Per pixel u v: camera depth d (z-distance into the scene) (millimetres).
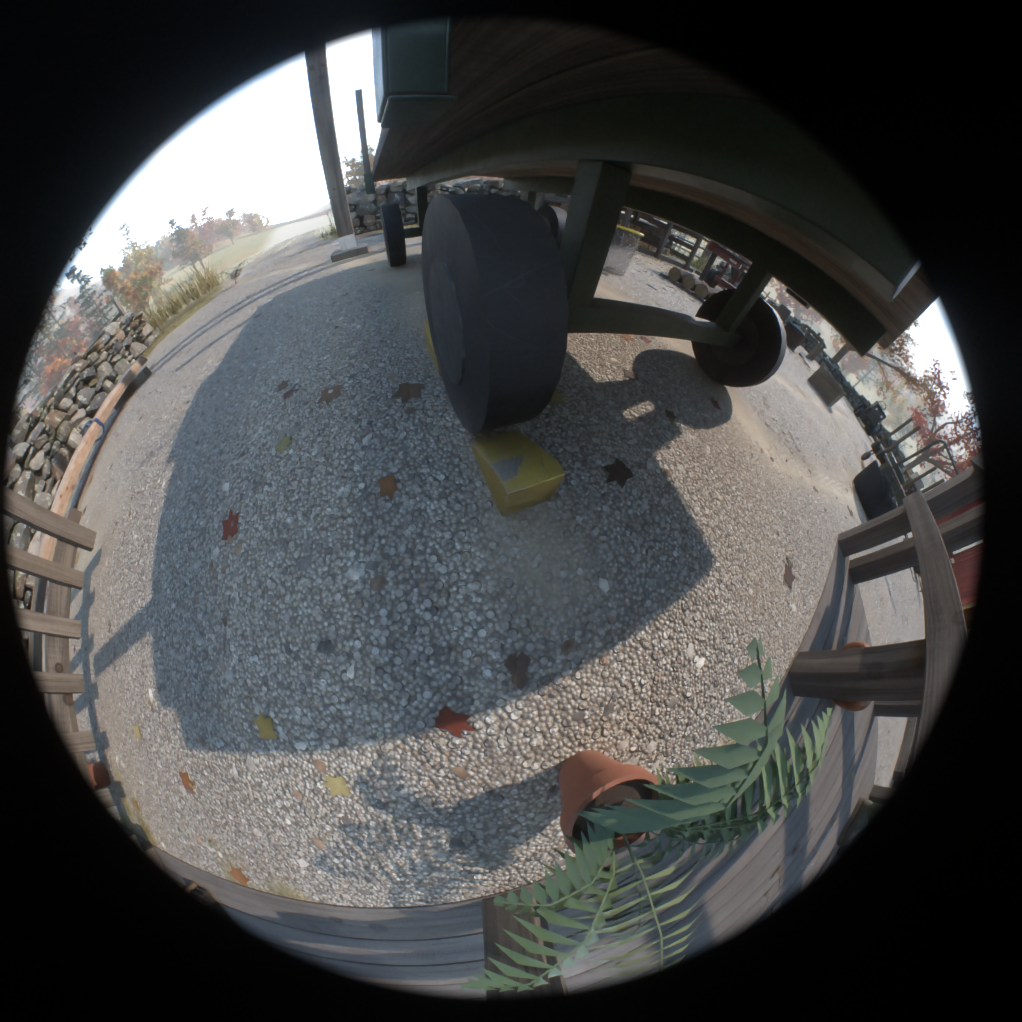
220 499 388
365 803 199
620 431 530
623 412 561
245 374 585
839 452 832
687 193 255
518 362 247
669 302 1187
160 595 266
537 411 358
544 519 425
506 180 874
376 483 432
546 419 523
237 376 583
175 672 209
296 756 215
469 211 148
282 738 224
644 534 425
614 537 419
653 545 417
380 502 417
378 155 282
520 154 191
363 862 132
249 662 269
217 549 341
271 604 321
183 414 507
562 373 604
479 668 320
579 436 510
